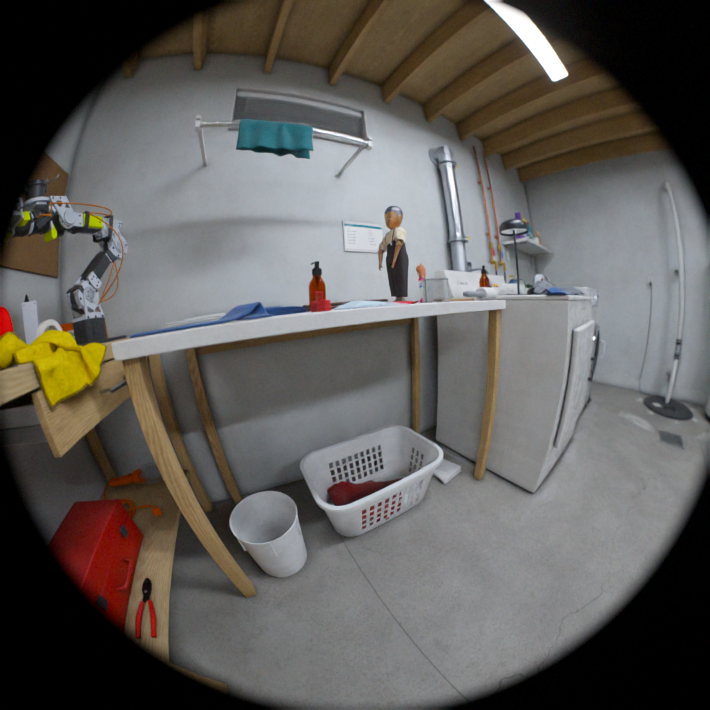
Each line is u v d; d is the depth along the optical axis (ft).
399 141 3.805
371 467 3.638
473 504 2.756
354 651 1.021
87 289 1.201
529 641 0.722
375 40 2.072
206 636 0.916
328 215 3.390
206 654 0.719
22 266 0.805
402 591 1.662
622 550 1.061
